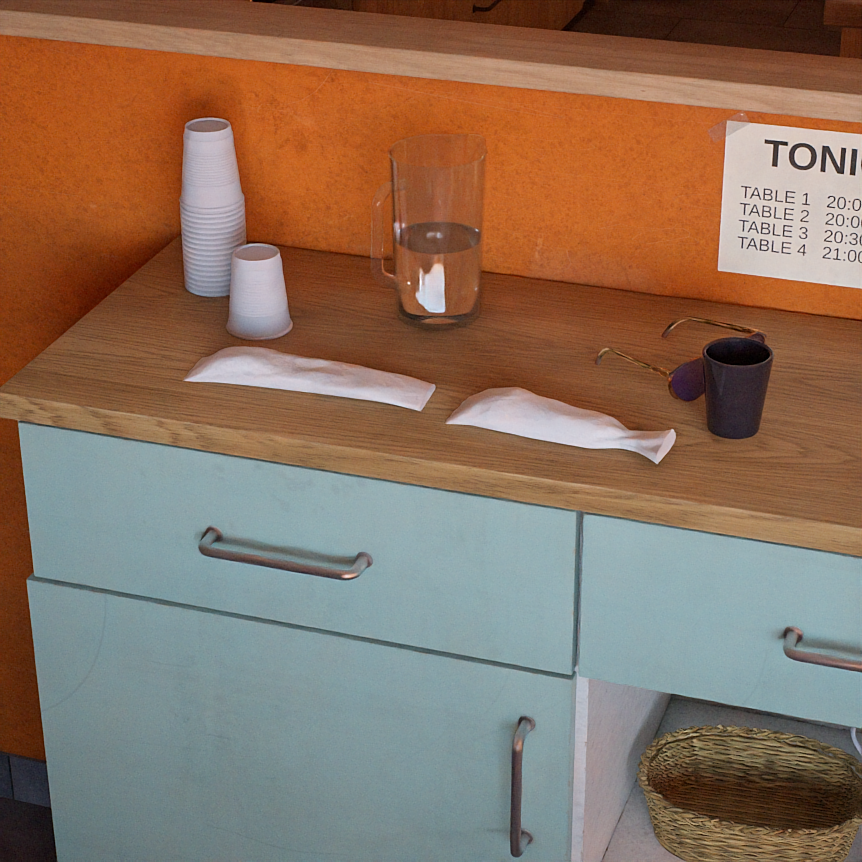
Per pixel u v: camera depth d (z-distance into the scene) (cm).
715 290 232.0
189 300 233.1
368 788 221.1
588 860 221.5
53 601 223.9
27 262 260.3
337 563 209.6
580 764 213.3
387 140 237.0
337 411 209.1
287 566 206.9
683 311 229.7
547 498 197.6
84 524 217.9
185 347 222.4
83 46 244.4
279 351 221.4
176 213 250.2
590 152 229.7
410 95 233.6
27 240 258.9
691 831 225.0
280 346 222.4
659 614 199.9
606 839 229.4
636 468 198.4
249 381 213.5
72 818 237.2
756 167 224.1
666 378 215.2
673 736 236.0
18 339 265.9
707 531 194.7
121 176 250.4
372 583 209.3
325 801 223.8
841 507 191.6
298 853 228.4
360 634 212.6
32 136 252.0
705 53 228.6
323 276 238.7
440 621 208.6
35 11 243.9
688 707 253.4
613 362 218.6
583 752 212.5
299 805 225.3
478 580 205.0
